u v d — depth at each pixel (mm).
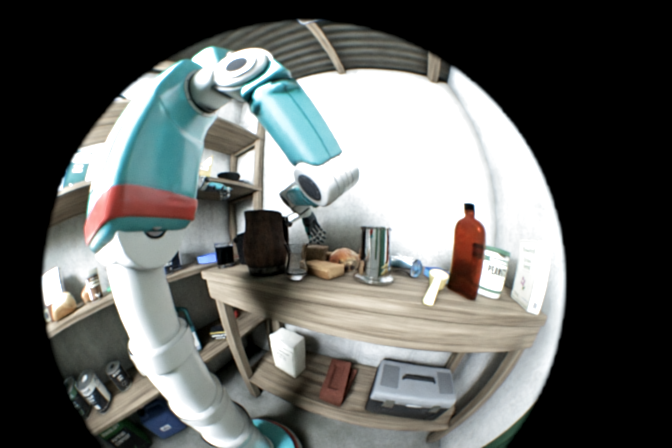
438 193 402
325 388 524
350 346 816
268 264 387
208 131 422
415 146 365
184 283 702
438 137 275
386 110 332
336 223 666
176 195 103
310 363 818
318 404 548
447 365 502
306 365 803
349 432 508
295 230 772
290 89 76
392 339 258
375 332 272
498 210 215
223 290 471
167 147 65
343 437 483
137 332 97
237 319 936
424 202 451
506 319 103
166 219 105
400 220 530
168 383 118
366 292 273
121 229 56
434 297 206
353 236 649
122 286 81
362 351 788
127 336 359
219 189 415
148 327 109
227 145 622
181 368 138
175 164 87
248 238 368
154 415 274
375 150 465
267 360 838
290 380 696
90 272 125
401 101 258
